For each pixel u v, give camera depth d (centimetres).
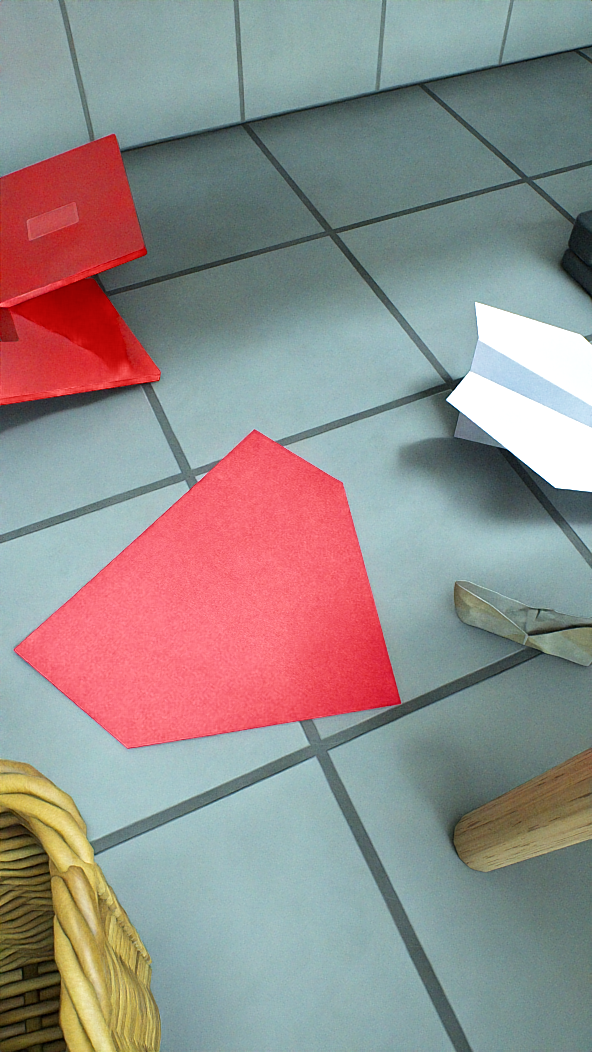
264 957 34.6
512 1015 33.3
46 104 67.1
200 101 72.6
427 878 36.5
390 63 77.7
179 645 43.4
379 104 78.2
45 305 56.8
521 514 48.8
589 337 58.2
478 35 79.4
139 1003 25.6
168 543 47.3
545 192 69.2
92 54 65.6
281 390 54.9
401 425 53.0
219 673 42.4
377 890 36.2
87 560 46.7
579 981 34.1
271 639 43.6
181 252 64.1
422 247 64.5
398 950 34.8
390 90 79.9
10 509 48.9
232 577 46.0
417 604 45.0
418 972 34.3
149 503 49.2
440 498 49.5
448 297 60.8
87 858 18.6
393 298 60.7
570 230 66.0
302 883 36.4
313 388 55.1
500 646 43.5
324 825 37.9
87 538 47.7
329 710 41.2
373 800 38.6
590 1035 32.9
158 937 35.1
